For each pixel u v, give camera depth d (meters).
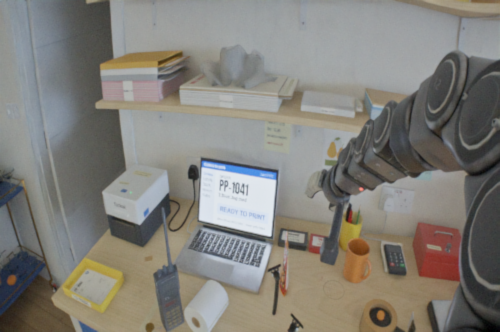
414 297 0.846
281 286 0.908
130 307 0.856
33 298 1.955
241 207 1.107
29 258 1.966
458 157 0.121
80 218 2.061
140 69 0.952
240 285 0.922
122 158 2.515
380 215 1.124
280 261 1.025
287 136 1.130
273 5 0.976
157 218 1.150
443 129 0.150
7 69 1.473
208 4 1.037
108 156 2.328
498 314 0.072
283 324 0.817
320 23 0.951
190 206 1.300
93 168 2.163
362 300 0.865
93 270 0.965
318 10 0.937
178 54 1.107
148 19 1.121
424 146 0.188
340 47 0.959
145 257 1.038
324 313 0.839
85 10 1.830
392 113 0.248
